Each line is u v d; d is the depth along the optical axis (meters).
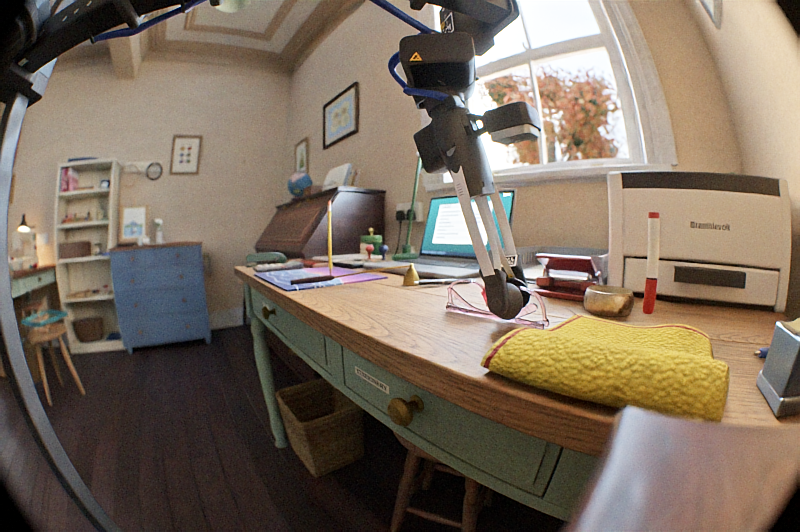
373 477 0.830
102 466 0.449
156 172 1.843
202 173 2.155
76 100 1.038
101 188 1.361
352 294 0.476
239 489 0.667
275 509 0.619
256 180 2.530
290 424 0.846
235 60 2.132
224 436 0.938
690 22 0.305
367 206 1.395
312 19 1.783
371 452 0.972
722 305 0.244
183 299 1.757
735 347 0.130
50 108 0.804
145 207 1.751
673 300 0.320
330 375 0.450
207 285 2.278
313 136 2.141
